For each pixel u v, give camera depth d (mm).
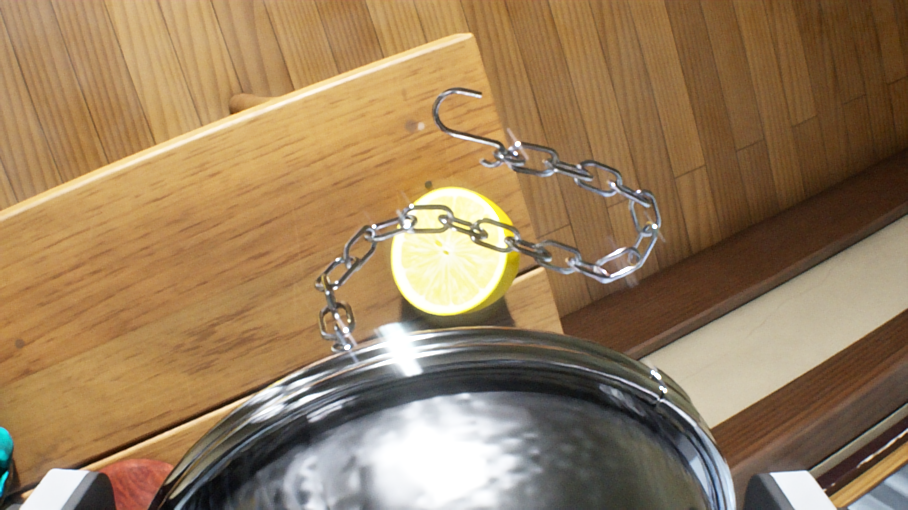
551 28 1158
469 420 99
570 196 1216
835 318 1035
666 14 1212
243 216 451
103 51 976
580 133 1203
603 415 106
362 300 482
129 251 435
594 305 1246
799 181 1351
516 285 512
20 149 965
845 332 998
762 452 771
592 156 1216
